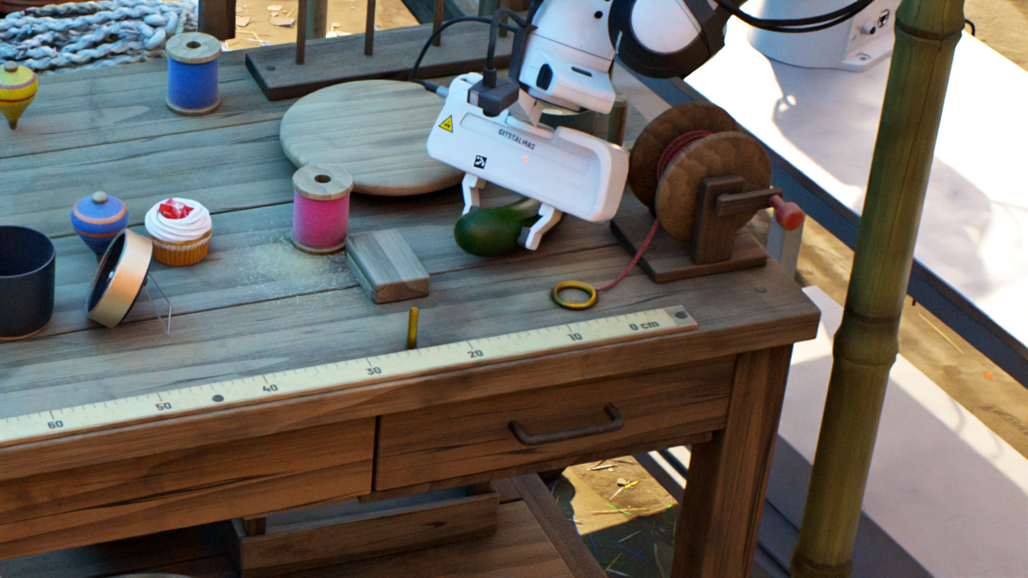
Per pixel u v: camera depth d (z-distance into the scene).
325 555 2.838
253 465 2.271
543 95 2.339
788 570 2.931
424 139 2.511
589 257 2.405
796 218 2.296
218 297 2.346
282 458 2.277
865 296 2.330
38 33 4.096
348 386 2.224
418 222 2.457
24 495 2.215
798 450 2.950
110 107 2.645
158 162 2.550
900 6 2.181
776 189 2.328
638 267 2.391
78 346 2.277
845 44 2.866
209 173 2.532
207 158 2.557
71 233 2.439
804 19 2.243
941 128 2.769
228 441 2.247
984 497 2.877
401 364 2.245
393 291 2.331
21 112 2.586
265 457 2.270
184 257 2.383
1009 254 2.555
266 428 2.218
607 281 2.370
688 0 2.198
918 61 2.179
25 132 2.601
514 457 2.359
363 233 2.440
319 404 2.219
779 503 3.009
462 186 2.514
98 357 2.263
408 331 2.265
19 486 2.207
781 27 2.243
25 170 2.536
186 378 2.236
